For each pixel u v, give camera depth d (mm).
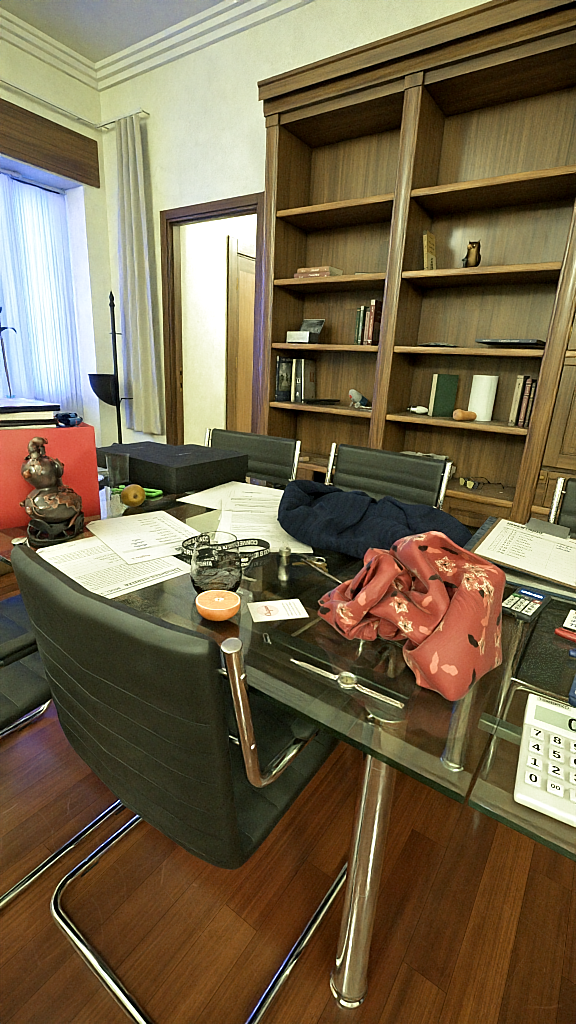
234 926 1010
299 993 908
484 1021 882
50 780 1331
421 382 2805
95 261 3991
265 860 1147
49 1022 851
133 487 1280
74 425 1177
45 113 3449
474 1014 891
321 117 2498
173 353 3938
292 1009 885
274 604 817
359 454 1909
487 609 630
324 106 2440
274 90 2492
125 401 4246
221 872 1115
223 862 694
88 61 3517
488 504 2429
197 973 930
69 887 1067
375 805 739
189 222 3565
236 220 4541
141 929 996
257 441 2105
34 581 695
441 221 2549
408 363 2729
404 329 2582
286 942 987
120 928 996
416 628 637
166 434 4159
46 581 680
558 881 1134
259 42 2908
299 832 1220
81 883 1077
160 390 4105
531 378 2478
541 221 2301
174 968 935
